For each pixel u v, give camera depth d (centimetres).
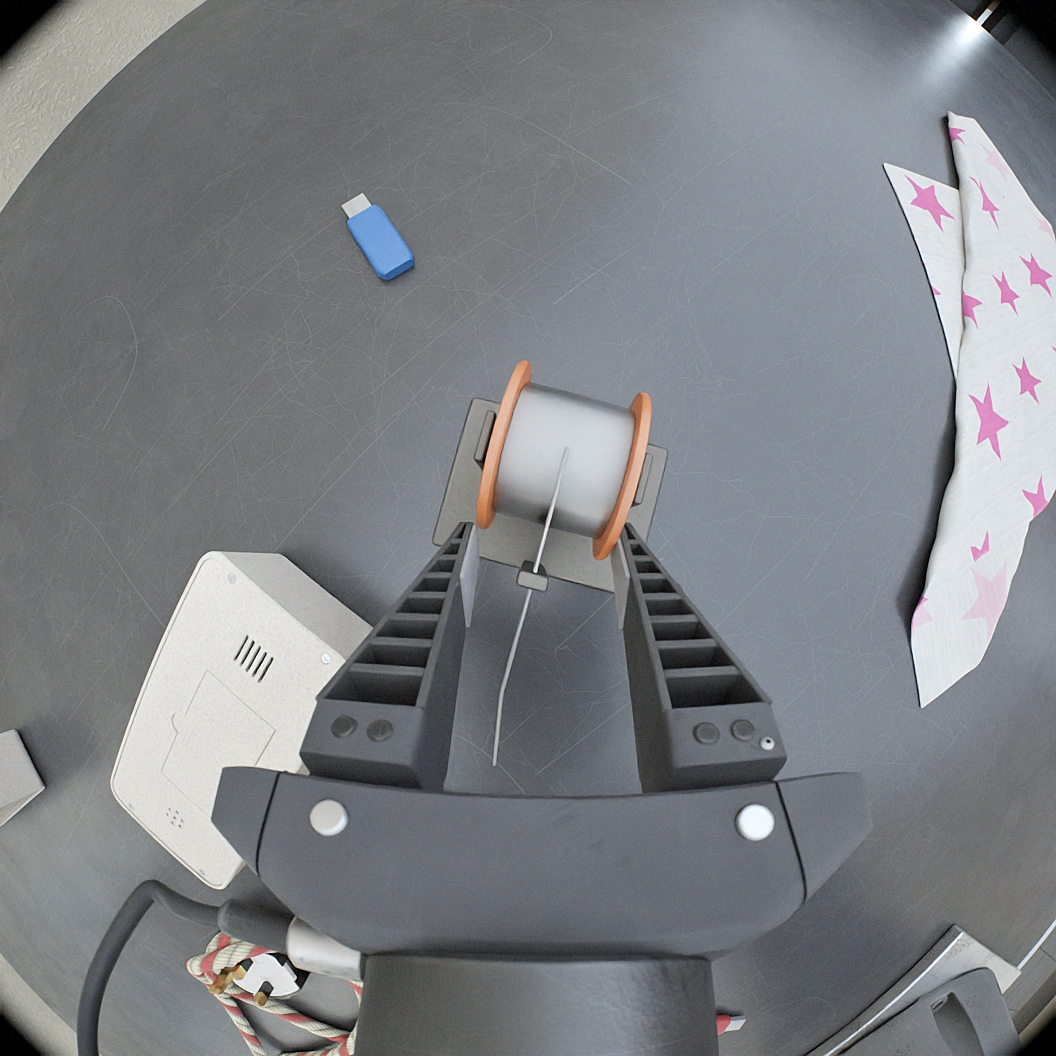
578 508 13.9
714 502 19.6
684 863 5.6
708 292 19.7
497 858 5.8
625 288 19.7
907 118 19.8
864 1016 18.5
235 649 15.1
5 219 20.2
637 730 10.5
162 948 19.4
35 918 19.5
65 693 19.6
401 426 19.7
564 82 19.8
